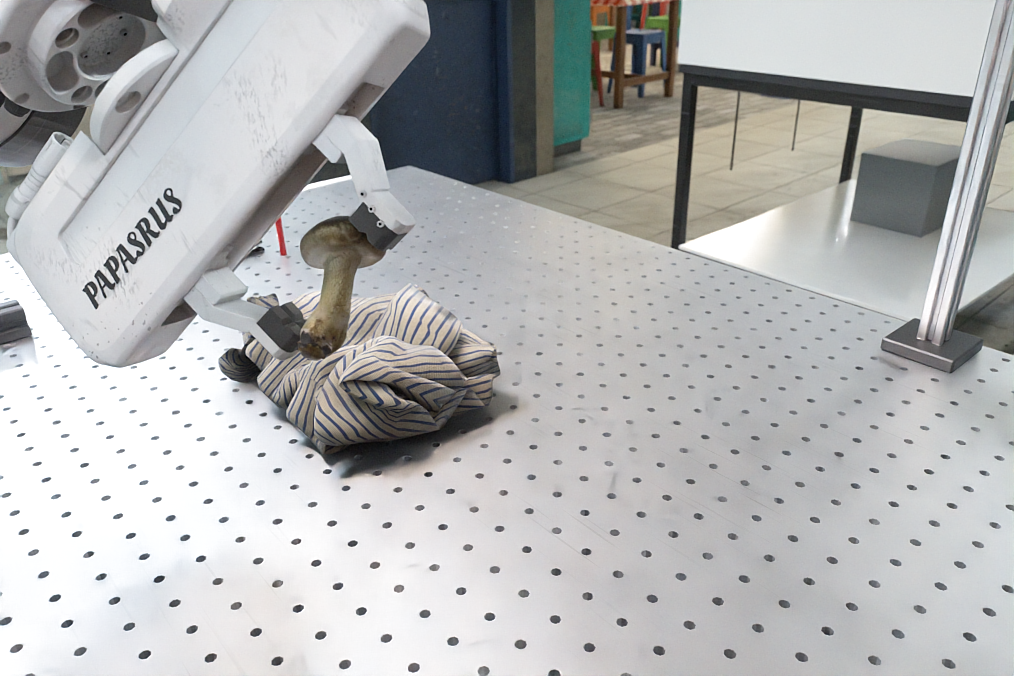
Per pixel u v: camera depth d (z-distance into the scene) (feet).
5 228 11.798
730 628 1.367
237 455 1.872
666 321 2.448
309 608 1.436
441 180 3.942
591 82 21.916
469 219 3.386
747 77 7.025
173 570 1.533
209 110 0.974
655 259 2.913
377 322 2.067
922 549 1.526
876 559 1.506
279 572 1.520
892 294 7.030
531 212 3.447
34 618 1.433
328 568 1.526
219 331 2.475
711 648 1.331
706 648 1.331
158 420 2.020
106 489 1.769
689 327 2.407
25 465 1.860
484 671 1.318
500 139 12.983
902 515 1.616
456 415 1.952
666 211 11.660
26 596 1.483
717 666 1.298
